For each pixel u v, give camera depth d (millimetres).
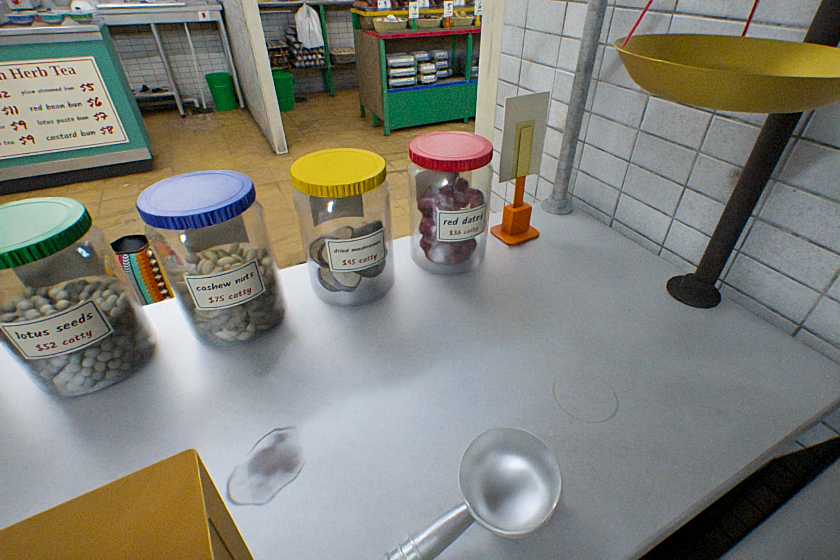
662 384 458
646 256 654
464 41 3720
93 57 2458
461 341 505
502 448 371
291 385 451
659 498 361
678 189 609
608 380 461
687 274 584
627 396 444
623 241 688
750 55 419
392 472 376
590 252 662
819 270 485
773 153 460
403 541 332
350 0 4140
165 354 484
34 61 2353
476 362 479
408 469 379
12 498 354
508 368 473
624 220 709
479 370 470
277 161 3103
